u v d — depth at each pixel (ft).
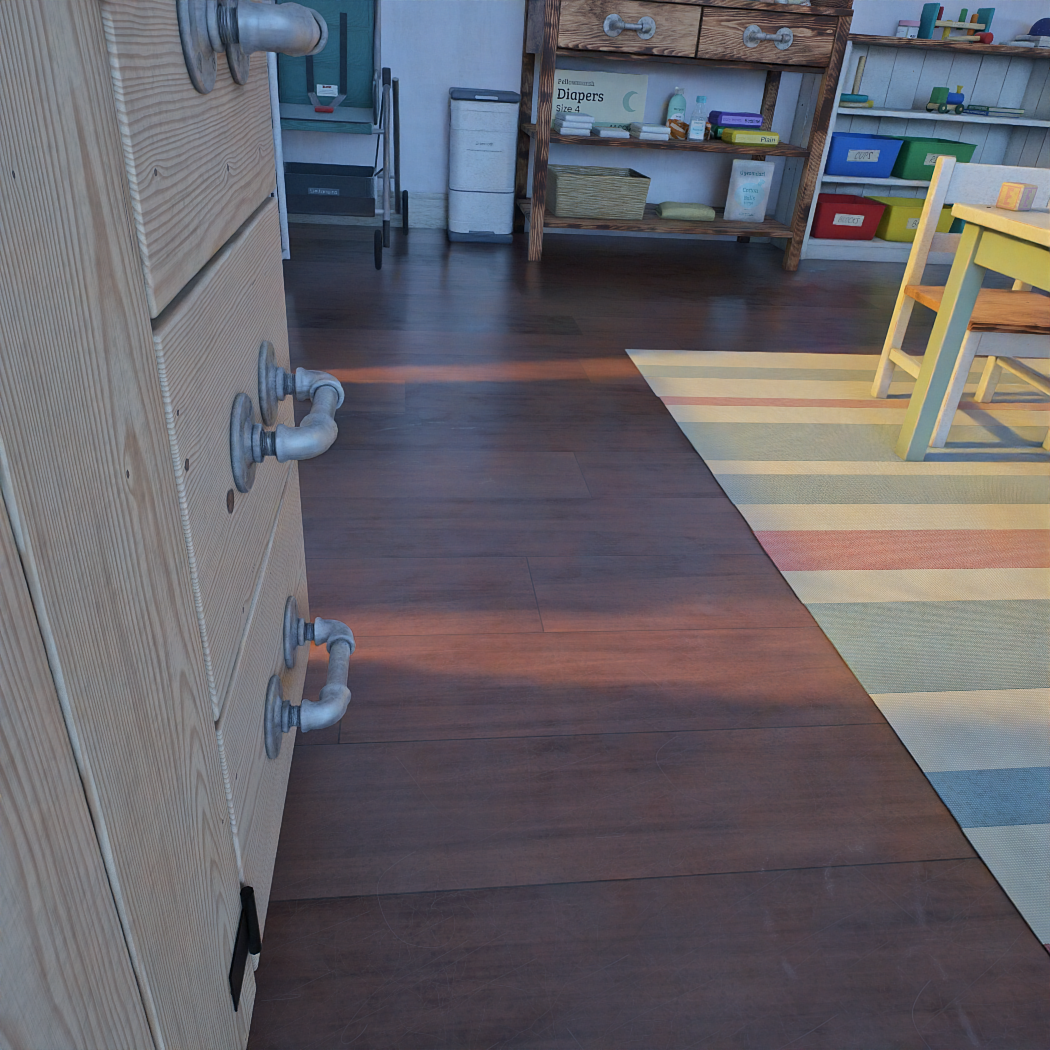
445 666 3.384
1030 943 2.455
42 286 0.825
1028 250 4.398
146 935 1.141
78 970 0.908
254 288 1.950
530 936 2.374
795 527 4.578
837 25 9.176
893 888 2.591
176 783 1.289
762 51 9.205
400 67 10.472
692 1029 2.174
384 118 9.201
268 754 2.091
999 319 5.311
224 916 1.616
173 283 1.282
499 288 8.793
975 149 11.758
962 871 2.664
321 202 8.830
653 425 5.758
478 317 7.797
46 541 0.832
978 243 4.780
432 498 4.630
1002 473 5.392
